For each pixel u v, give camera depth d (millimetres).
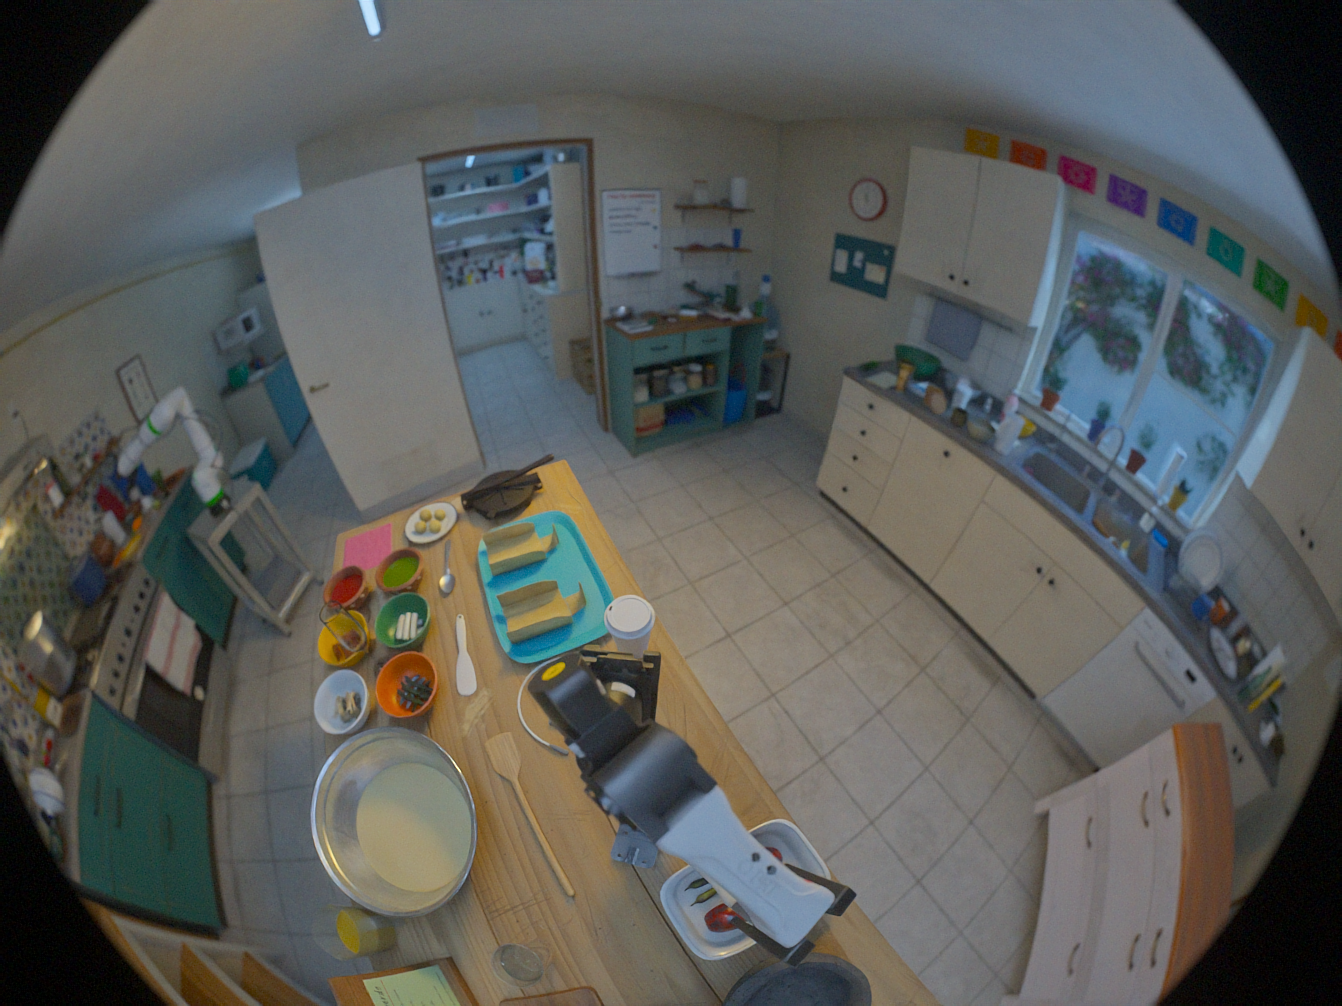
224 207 1112
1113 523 1062
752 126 2048
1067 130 579
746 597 1932
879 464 1934
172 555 1056
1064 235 950
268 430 2703
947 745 1242
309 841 802
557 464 1252
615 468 2745
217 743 894
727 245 2596
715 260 2634
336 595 769
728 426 3141
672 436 2894
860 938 316
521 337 4983
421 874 372
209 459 1152
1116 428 952
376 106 979
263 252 1087
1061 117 522
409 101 1075
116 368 799
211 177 656
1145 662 671
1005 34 293
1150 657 671
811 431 3118
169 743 570
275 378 2688
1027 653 1278
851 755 1291
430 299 1864
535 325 4140
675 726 648
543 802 528
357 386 1831
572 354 3653
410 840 414
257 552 1999
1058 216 838
